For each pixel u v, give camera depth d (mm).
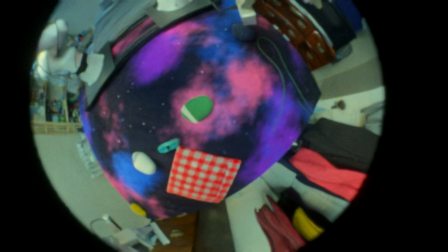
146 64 371
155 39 388
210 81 357
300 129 327
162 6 340
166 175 312
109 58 335
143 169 266
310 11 407
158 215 268
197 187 291
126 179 302
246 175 309
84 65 219
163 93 354
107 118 343
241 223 355
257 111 342
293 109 340
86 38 874
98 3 597
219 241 169
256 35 385
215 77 359
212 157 306
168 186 292
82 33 725
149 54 377
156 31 363
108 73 323
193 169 302
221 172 299
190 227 249
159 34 391
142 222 509
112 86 363
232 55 370
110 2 755
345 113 196
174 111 345
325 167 139
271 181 610
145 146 328
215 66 364
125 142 329
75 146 505
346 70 460
